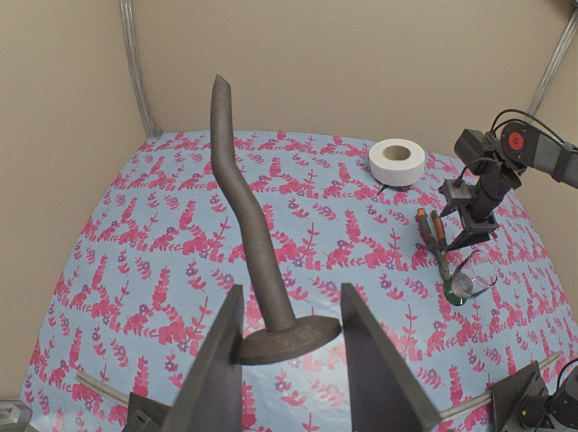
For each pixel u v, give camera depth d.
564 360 0.222
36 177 0.247
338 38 0.484
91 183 0.443
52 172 0.294
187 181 0.550
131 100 0.547
